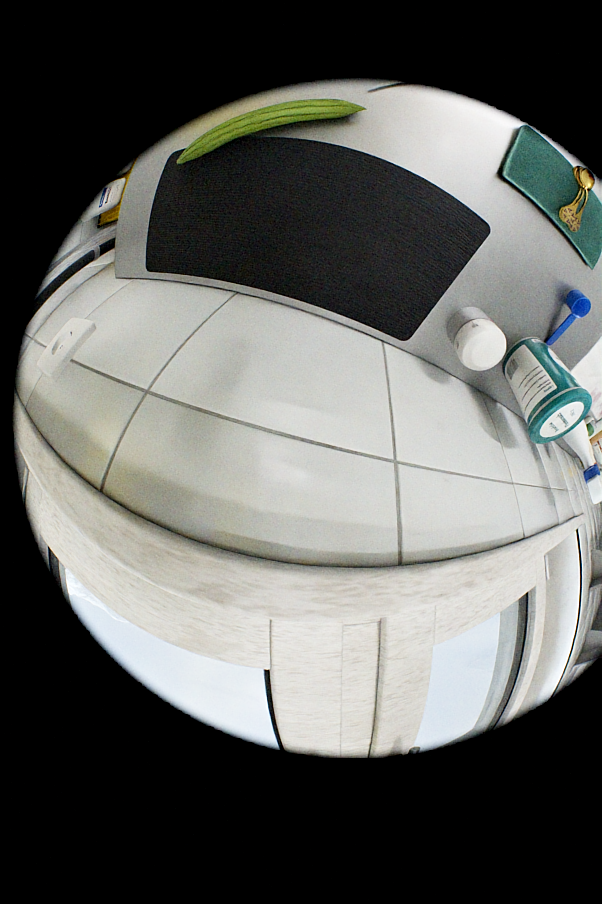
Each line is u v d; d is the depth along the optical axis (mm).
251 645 103
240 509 101
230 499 102
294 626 136
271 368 167
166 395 112
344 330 248
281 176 98
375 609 73
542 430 208
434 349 274
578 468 583
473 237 144
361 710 71
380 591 79
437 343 265
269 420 141
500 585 248
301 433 147
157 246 119
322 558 105
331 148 75
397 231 153
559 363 186
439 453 197
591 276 116
